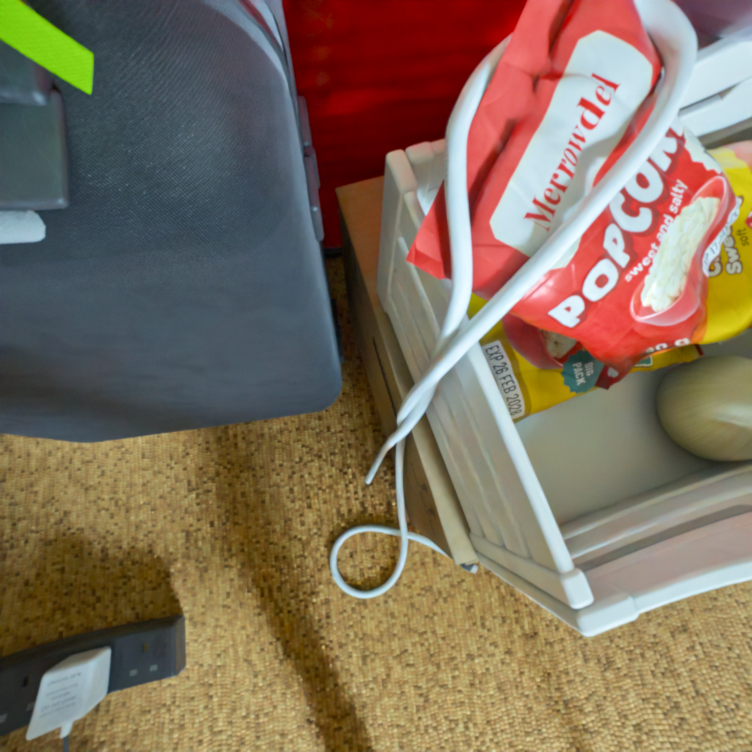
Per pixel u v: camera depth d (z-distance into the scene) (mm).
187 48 163
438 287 209
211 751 564
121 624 593
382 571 613
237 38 177
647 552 214
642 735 579
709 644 603
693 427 303
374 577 611
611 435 342
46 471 636
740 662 600
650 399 349
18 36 135
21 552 612
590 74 172
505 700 581
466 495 301
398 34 339
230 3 181
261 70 183
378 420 661
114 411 407
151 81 156
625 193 192
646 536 236
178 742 566
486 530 276
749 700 593
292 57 344
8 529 618
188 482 636
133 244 165
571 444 340
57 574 606
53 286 181
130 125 153
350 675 584
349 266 473
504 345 259
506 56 172
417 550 620
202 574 608
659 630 604
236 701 575
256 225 175
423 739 569
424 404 288
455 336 195
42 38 134
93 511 625
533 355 260
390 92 389
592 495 332
